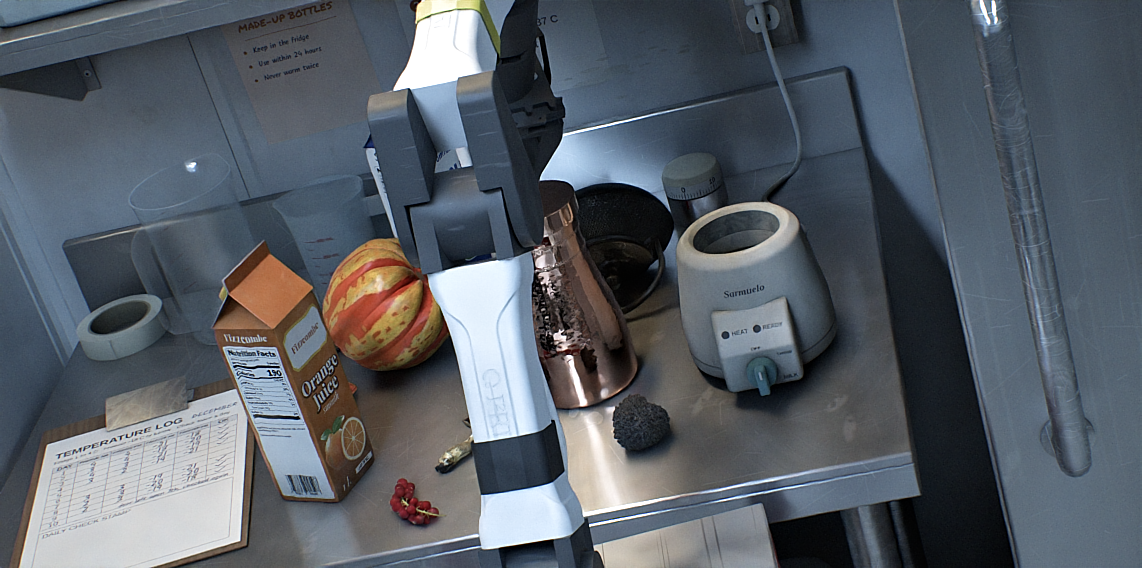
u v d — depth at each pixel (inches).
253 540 73.90
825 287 73.92
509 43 65.11
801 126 87.50
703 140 88.04
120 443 82.31
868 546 71.96
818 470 68.50
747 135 87.82
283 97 89.08
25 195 92.03
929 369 93.89
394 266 79.21
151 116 89.89
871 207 83.01
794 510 69.28
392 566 71.22
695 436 72.09
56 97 86.03
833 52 86.87
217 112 89.77
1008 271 57.40
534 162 69.09
